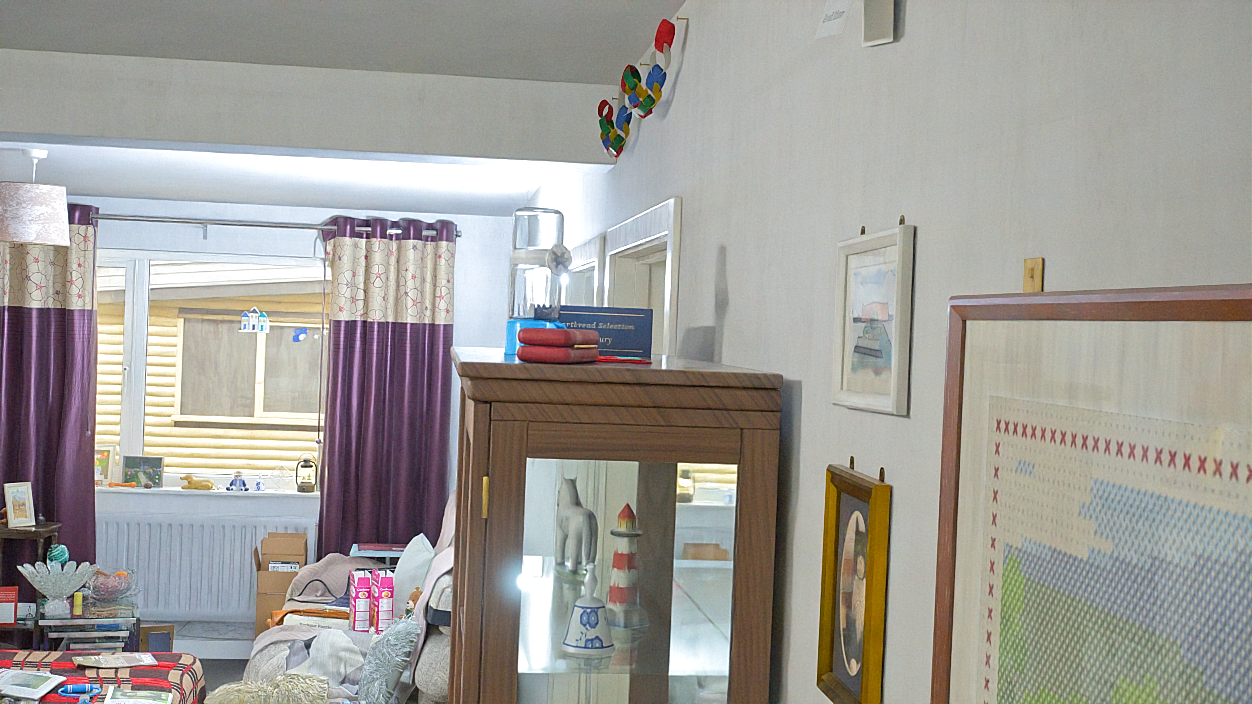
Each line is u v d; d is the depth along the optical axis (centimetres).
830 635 151.6
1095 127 97.3
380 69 355.7
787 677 173.5
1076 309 95.4
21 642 804.8
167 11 296.3
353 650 567.4
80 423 807.8
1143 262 89.9
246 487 832.8
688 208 255.9
